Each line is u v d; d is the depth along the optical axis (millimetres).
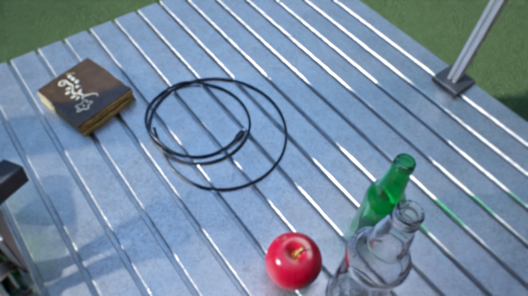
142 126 772
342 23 956
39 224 657
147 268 623
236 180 713
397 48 919
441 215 688
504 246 661
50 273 614
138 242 645
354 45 916
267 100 817
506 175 736
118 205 680
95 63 818
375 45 918
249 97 836
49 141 746
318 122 790
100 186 698
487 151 765
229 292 607
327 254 644
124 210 675
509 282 628
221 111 798
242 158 739
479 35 750
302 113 812
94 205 691
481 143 775
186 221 667
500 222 691
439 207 708
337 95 831
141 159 731
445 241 662
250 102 813
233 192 700
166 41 905
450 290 619
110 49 884
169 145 750
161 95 816
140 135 760
